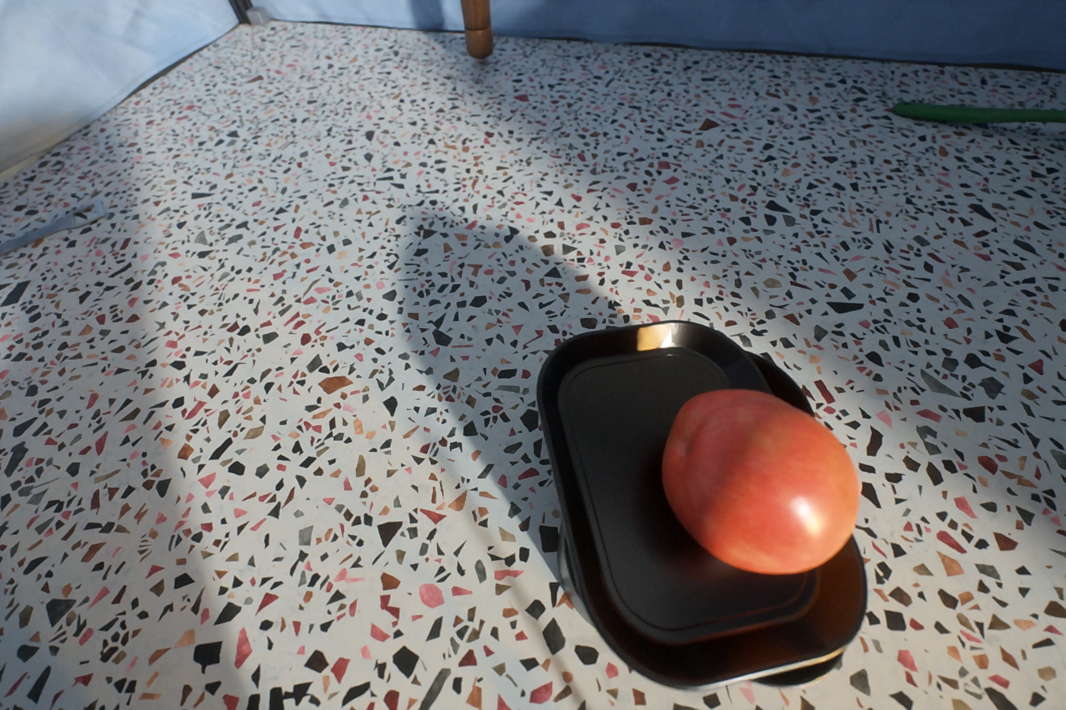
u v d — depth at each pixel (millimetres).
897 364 363
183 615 284
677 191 510
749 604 210
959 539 286
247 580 294
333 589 288
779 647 192
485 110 641
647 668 184
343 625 276
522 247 468
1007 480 306
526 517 308
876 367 363
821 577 215
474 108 646
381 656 266
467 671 259
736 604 210
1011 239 439
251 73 755
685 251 452
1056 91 592
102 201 557
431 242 480
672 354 291
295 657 268
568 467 241
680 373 283
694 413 210
